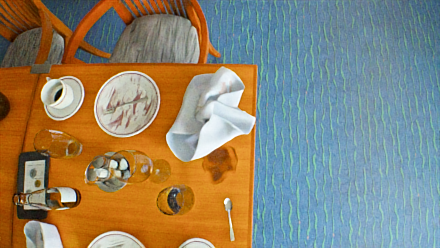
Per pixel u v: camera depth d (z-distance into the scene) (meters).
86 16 0.937
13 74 0.775
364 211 1.347
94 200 0.668
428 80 1.523
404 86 1.516
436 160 1.400
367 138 1.444
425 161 1.401
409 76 1.532
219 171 0.679
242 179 0.673
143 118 0.710
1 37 1.716
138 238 0.642
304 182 1.394
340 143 1.441
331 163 1.415
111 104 0.726
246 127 0.690
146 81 0.732
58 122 0.726
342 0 1.679
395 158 1.411
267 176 1.407
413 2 1.671
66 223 0.653
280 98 1.516
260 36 1.622
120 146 0.703
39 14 1.060
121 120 0.713
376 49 1.582
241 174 0.676
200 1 1.703
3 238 0.641
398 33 1.609
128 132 0.695
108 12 1.710
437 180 1.372
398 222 1.325
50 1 1.769
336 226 1.333
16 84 0.765
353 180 1.389
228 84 0.691
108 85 0.732
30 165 0.691
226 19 1.660
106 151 0.701
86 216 0.657
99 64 0.769
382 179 1.385
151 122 0.718
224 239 0.637
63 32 1.142
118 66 0.765
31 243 0.596
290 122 1.479
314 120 1.478
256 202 1.375
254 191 1.389
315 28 1.627
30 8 1.021
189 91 0.690
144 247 0.618
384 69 1.546
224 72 0.686
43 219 0.656
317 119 1.479
